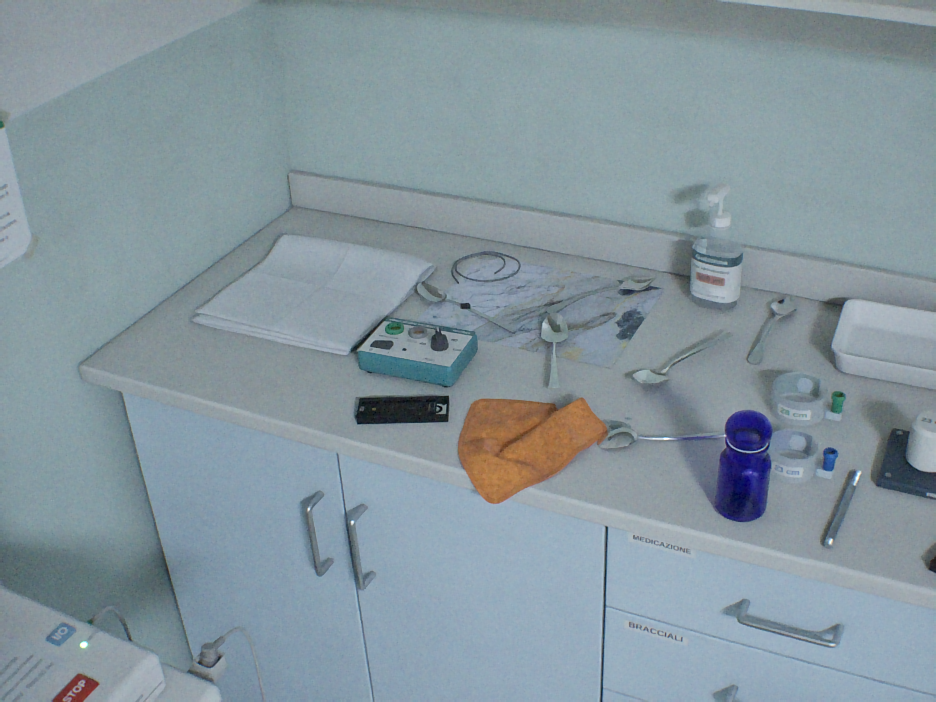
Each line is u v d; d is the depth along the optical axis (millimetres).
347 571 1727
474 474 1468
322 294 1869
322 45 1999
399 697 1837
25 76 1526
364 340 1760
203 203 1951
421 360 1629
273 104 2076
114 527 1898
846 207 1722
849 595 1329
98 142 1687
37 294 1635
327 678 1902
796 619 1383
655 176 1843
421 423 1568
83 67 1624
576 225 1932
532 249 1994
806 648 1400
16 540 1686
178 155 1864
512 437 1527
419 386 1646
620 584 1486
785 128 1704
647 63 1751
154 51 1756
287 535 1748
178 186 1881
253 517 1764
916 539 1318
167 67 1792
